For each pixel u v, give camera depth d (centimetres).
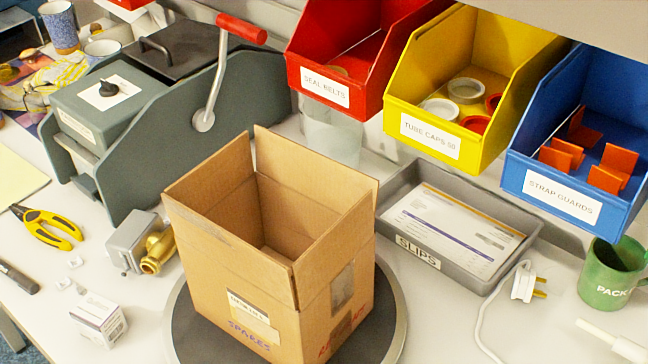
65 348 91.3
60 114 105.9
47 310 96.7
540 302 94.8
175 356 85.5
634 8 47.1
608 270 87.2
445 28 85.9
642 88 80.3
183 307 91.7
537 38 87.0
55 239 106.0
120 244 98.9
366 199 74.4
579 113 81.3
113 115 100.5
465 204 110.3
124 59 115.4
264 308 75.4
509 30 89.4
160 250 99.4
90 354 90.4
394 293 92.4
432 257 98.6
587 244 106.9
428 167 113.8
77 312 88.9
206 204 83.1
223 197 85.6
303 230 89.9
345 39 100.2
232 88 114.8
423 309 94.6
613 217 66.8
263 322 77.9
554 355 87.7
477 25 92.7
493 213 107.6
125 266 101.1
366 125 130.6
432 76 89.1
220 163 82.2
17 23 152.2
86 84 107.9
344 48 101.0
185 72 106.4
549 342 89.4
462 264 99.9
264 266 68.2
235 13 134.2
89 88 106.8
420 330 91.8
